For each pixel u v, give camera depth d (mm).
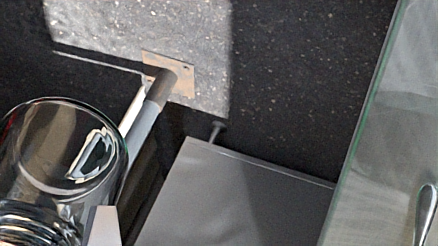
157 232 1684
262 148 1992
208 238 1693
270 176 1821
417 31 262
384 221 388
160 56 1763
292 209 1773
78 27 1773
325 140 1865
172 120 2011
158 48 1746
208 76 1782
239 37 1620
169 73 1792
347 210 390
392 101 300
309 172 2025
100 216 189
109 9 1675
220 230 1710
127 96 1976
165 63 1782
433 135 311
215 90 1824
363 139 329
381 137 324
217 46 1671
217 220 1725
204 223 1715
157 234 1681
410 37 265
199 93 1857
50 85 2052
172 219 1710
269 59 1654
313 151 1927
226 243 1692
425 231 363
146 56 1781
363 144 333
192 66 1758
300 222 1754
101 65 1885
